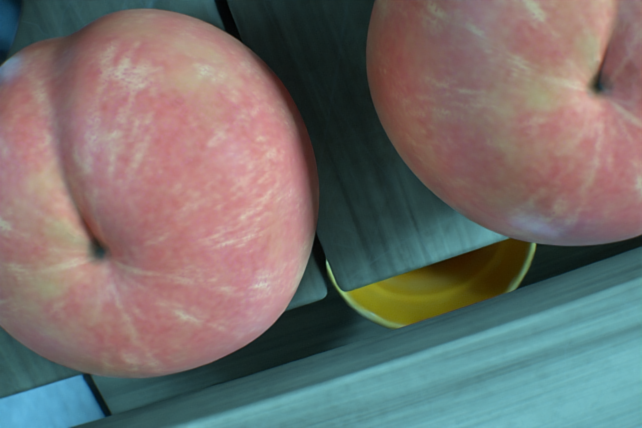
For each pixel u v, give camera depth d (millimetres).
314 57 220
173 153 154
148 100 155
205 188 156
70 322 165
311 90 223
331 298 704
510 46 146
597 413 249
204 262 161
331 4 215
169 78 158
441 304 590
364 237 238
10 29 213
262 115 166
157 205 155
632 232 169
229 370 728
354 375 243
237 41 180
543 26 144
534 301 244
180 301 163
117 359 170
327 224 237
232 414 248
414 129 164
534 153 153
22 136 156
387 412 247
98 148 153
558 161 153
